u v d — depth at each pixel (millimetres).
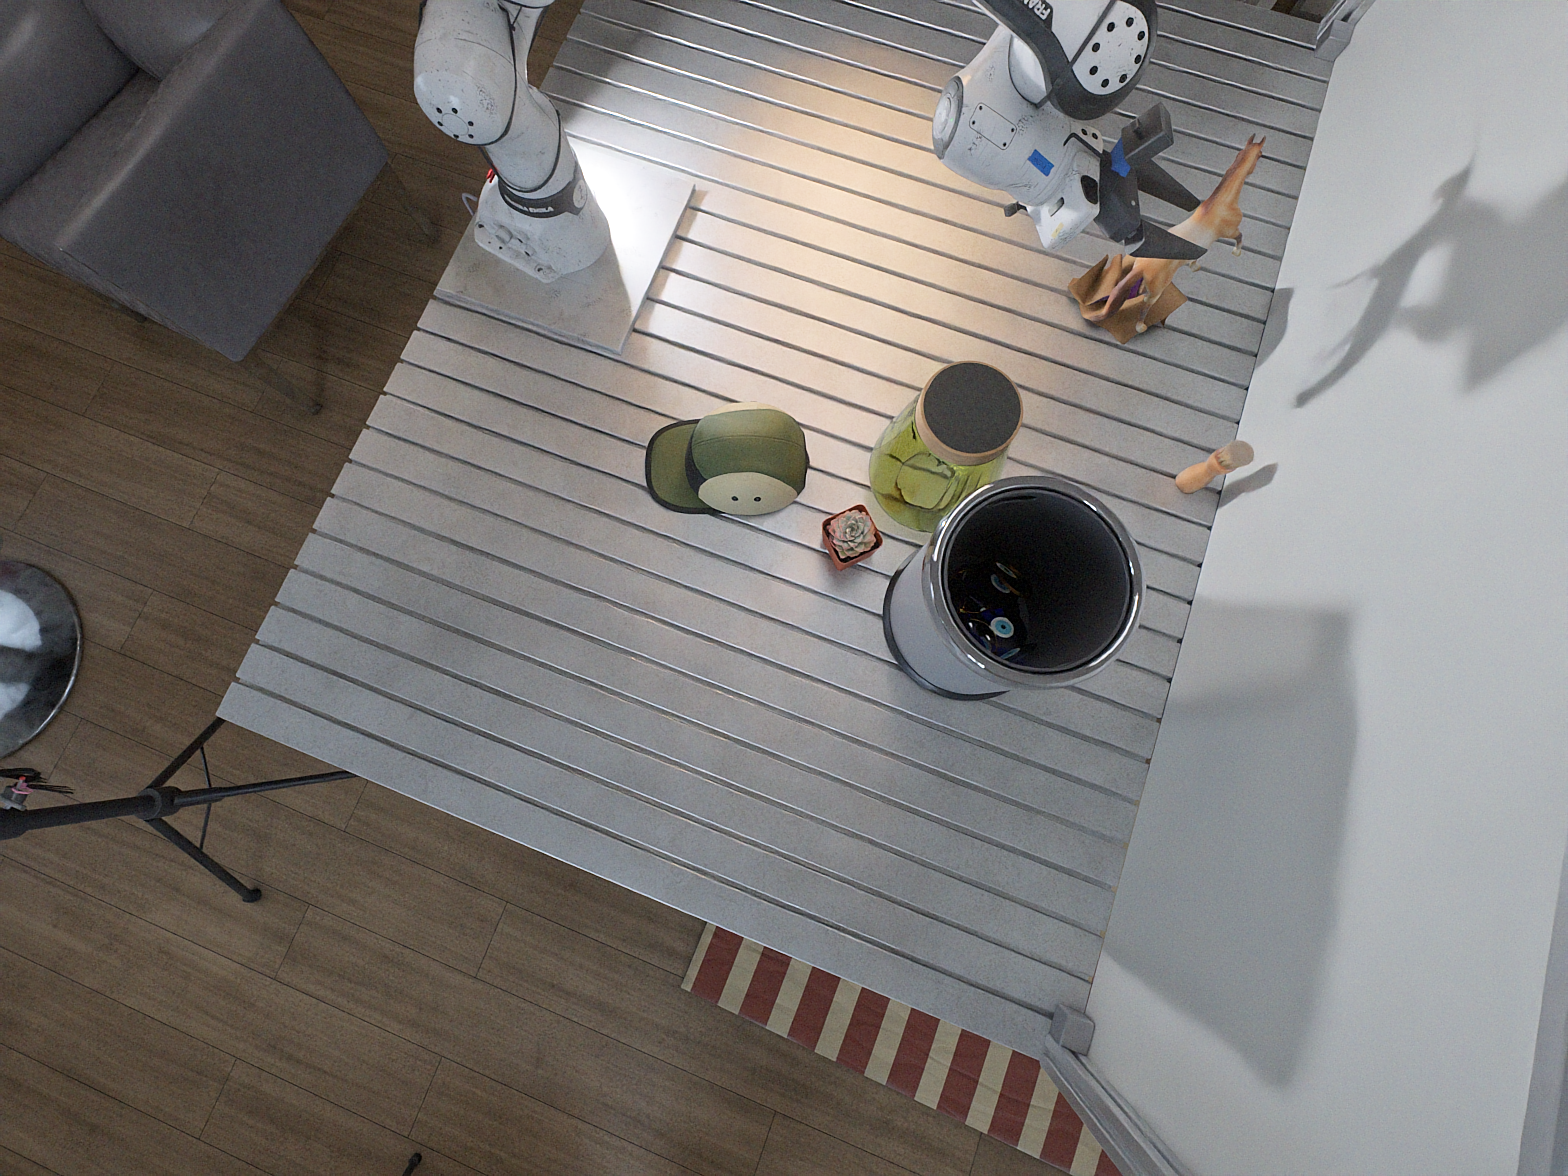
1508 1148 414
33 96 1514
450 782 958
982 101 673
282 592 1015
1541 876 448
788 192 1133
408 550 1024
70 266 1604
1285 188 1119
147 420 1980
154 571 1892
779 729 965
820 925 915
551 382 1073
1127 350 1078
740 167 1144
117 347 2027
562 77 1184
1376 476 722
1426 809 539
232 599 1873
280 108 1488
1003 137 688
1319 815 638
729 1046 1641
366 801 1764
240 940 1704
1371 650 647
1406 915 525
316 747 970
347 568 1020
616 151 1165
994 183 732
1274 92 1155
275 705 983
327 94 1565
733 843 937
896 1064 1619
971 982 909
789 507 1028
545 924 1700
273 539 1904
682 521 1026
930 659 838
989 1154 1589
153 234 1383
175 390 1997
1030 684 687
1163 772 909
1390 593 649
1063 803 940
